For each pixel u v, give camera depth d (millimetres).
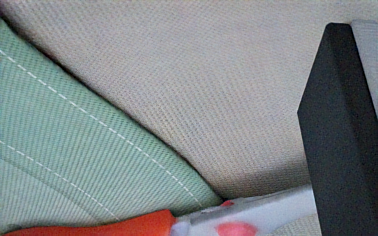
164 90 215
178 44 199
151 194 259
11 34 196
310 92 74
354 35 70
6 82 213
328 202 67
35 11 193
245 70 206
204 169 247
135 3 188
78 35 199
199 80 210
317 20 188
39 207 273
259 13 188
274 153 237
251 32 193
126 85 215
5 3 192
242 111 221
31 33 200
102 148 237
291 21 189
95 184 256
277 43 196
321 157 70
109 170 248
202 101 218
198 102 218
